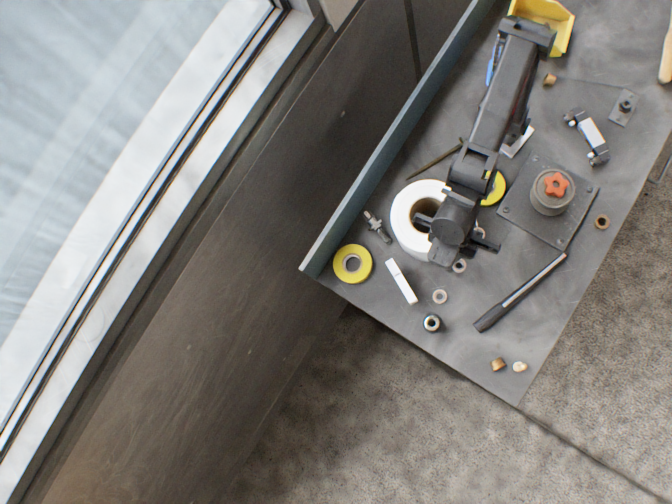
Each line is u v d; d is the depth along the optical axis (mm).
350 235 1346
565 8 1355
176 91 1133
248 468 2177
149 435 1385
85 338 998
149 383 1238
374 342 2183
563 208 1213
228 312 1415
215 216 1108
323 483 2112
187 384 1427
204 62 1134
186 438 1628
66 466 1096
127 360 1103
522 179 1282
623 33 1313
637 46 1300
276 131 1141
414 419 2097
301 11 1037
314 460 2136
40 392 992
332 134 1385
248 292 1458
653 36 1297
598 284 2061
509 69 906
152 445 1434
